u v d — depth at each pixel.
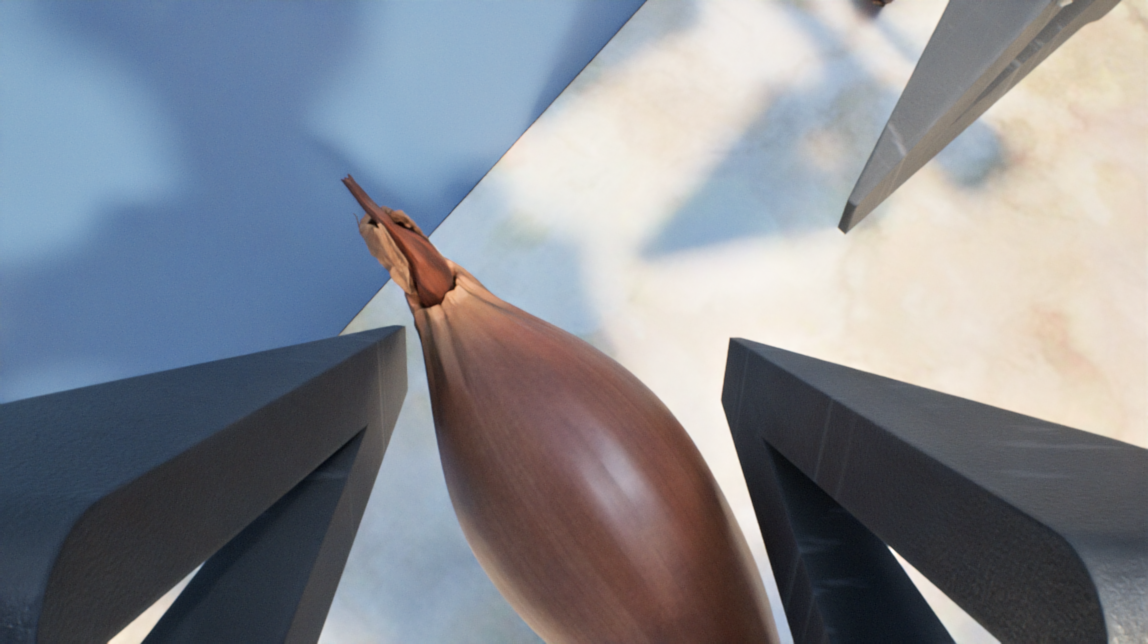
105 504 0.056
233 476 0.074
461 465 0.113
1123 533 0.056
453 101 0.283
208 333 0.245
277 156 0.226
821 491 0.107
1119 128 0.342
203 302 0.235
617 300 0.314
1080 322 0.312
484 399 0.111
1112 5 0.152
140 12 0.168
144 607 0.062
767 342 0.309
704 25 0.359
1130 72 0.352
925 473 0.073
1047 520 0.058
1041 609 0.058
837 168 0.335
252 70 0.201
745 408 0.119
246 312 0.254
